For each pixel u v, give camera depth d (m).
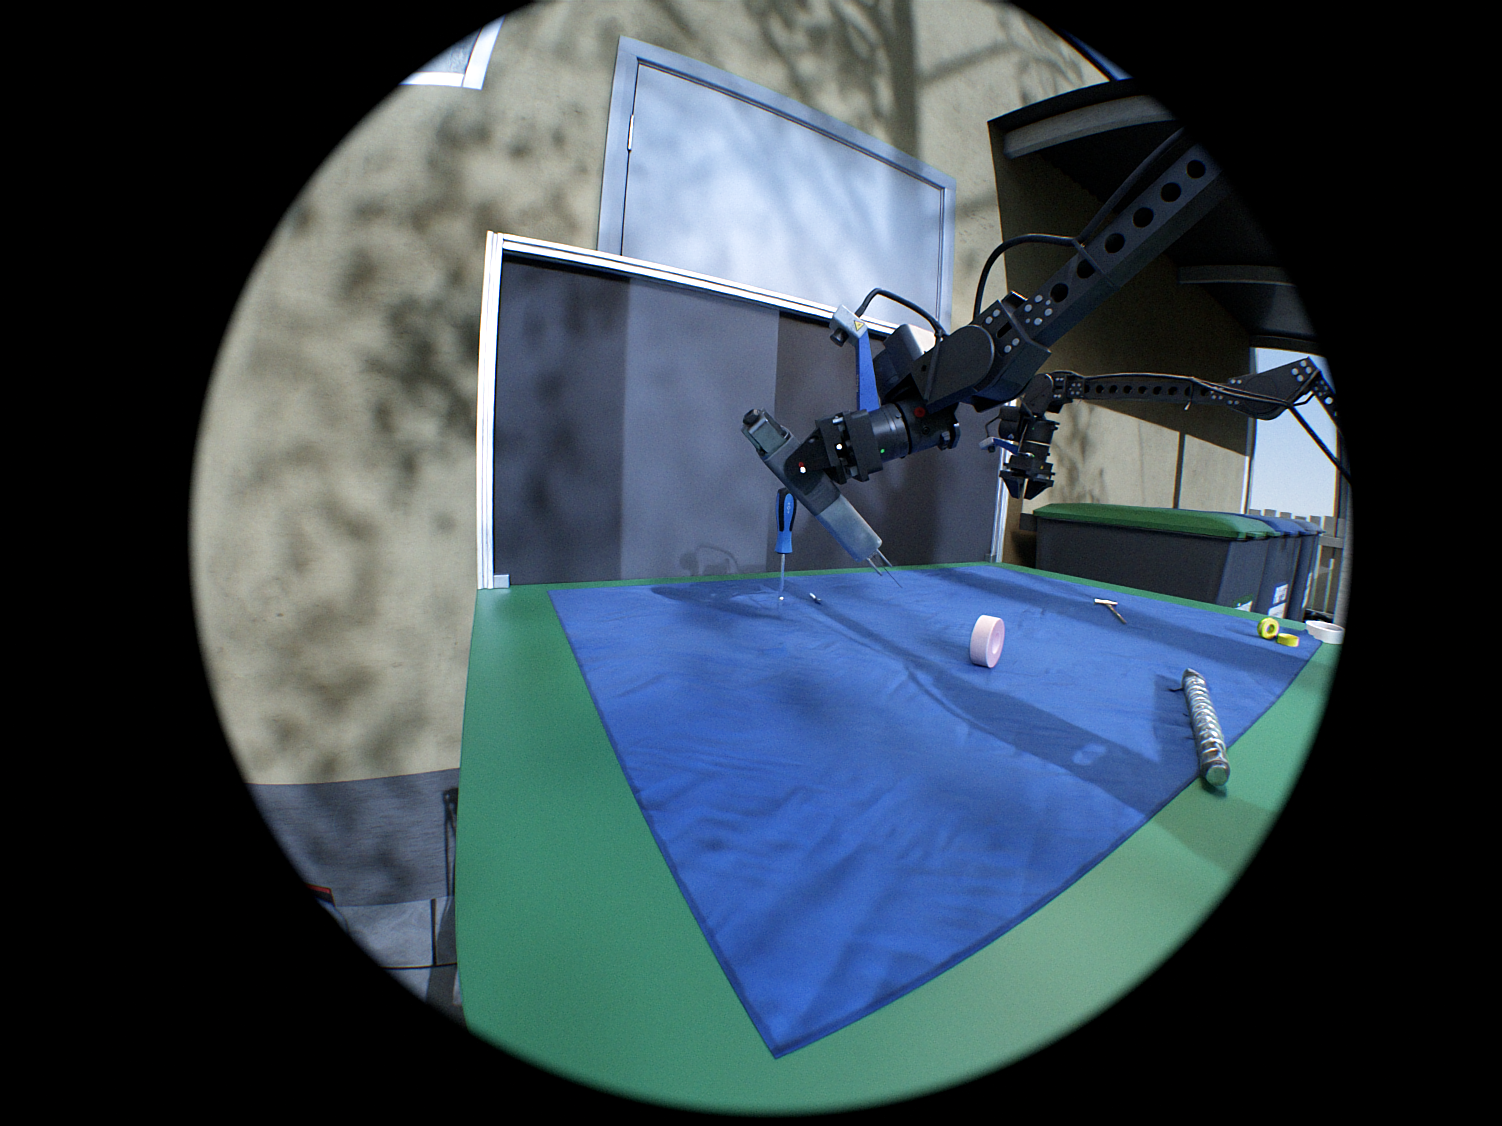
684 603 0.947
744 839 0.330
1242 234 1.926
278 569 0.880
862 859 0.315
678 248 1.209
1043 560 1.796
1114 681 0.640
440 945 0.951
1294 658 0.719
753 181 1.280
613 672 0.603
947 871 0.304
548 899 0.264
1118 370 2.298
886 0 1.408
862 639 0.786
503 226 1.010
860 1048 0.188
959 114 1.614
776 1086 0.168
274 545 0.873
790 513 0.844
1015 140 1.691
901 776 0.415
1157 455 2.612
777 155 1.303
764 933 0.253
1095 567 1.629
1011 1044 0.181
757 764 0.424
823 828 0.345
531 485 1.011
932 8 1.507
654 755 0.428
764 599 1.012
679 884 0.285
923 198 1.573
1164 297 2.508
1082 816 0.357
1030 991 0.212
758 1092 0.164
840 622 0.875
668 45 1.113
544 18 0.955
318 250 0.839
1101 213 0.342
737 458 1.227
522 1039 0.175
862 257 1.481
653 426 1.118
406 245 0.924
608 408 1.066
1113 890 0.279
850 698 0.567
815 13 1.293
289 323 0.835
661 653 0.677
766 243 1.322
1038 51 1.818
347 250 0.869
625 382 1.077
